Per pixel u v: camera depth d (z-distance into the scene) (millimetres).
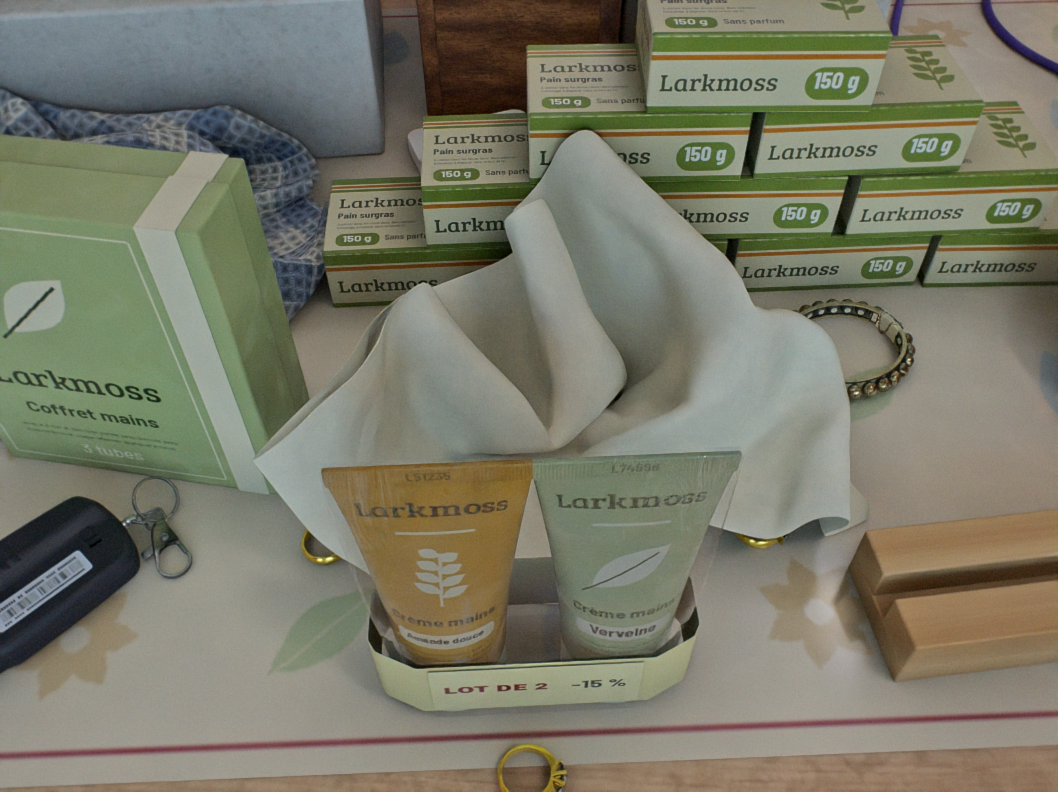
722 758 333
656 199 388
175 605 374
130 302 331
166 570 385
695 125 415
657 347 419
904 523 398
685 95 405
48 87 521
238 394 360
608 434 395
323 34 515
